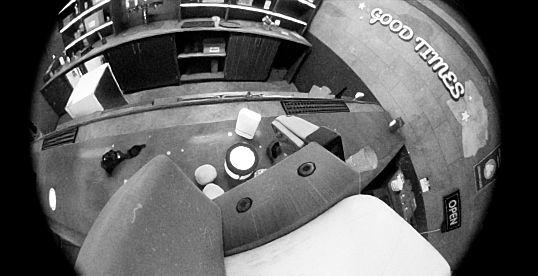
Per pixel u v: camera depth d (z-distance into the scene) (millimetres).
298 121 69
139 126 336
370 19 907
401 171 914
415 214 658
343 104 767
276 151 393
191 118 419
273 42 1630
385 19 739
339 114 653
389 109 1050
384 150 652
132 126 324
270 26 1506
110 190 184
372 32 966
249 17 1628
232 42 1463
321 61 1842
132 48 886
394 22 661
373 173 479
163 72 1413
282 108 572
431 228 388
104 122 274
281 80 2497
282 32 1626
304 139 52
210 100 464
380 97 1130
